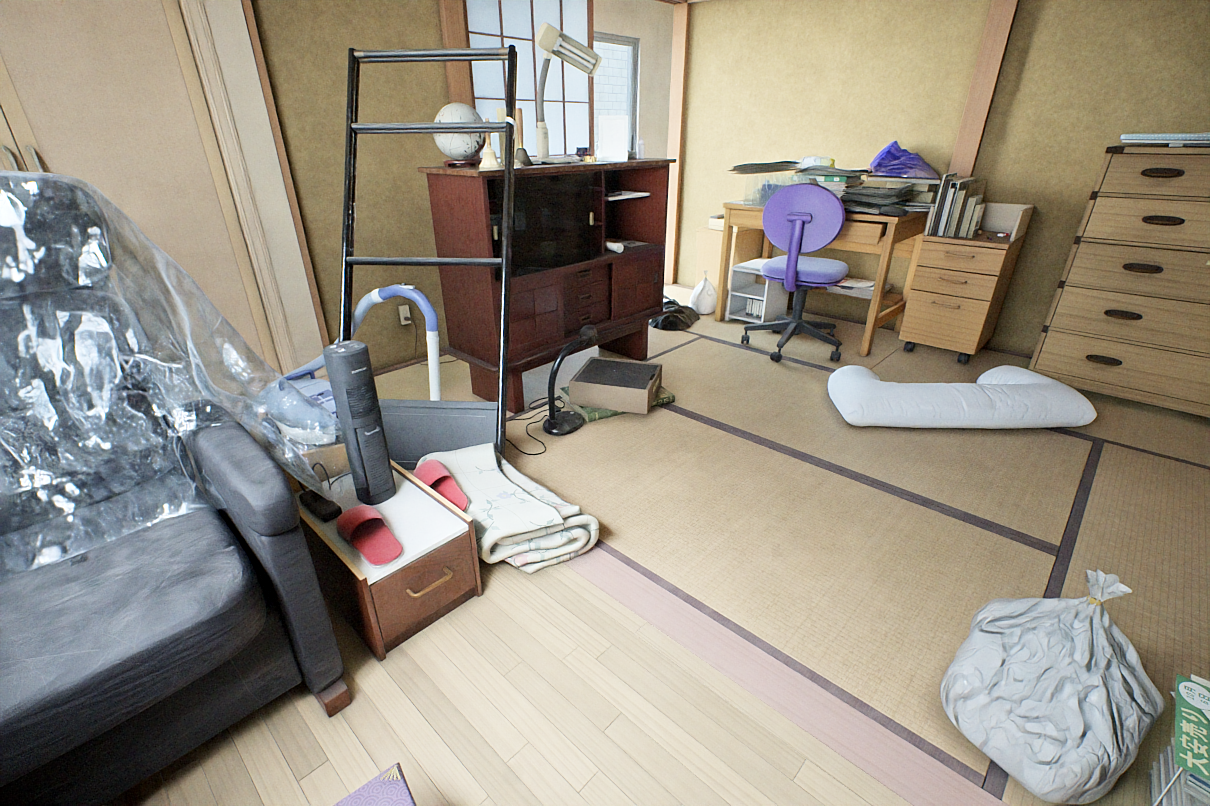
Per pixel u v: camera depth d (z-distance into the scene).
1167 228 2.140
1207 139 2.024
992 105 2.719
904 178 2.810
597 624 1.351
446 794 1.006
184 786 1.022
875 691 1.185
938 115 2.878
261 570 1.023
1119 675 0.923
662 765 1.049
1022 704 0.973
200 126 2.003
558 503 1.526
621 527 1.683
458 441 1.890
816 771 1.037
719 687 1.195
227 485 0.939
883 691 1.185
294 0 2.114
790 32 3.230
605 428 2.246
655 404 2.410
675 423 2.280
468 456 1.640
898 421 2.178
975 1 2.640
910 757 1.059
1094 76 2.452
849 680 1.209
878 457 2.030
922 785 1.013
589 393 2.309
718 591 1.446
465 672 1.233
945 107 2.848
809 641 1.302
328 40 2.232
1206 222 2.067
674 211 4.119
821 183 3.062
